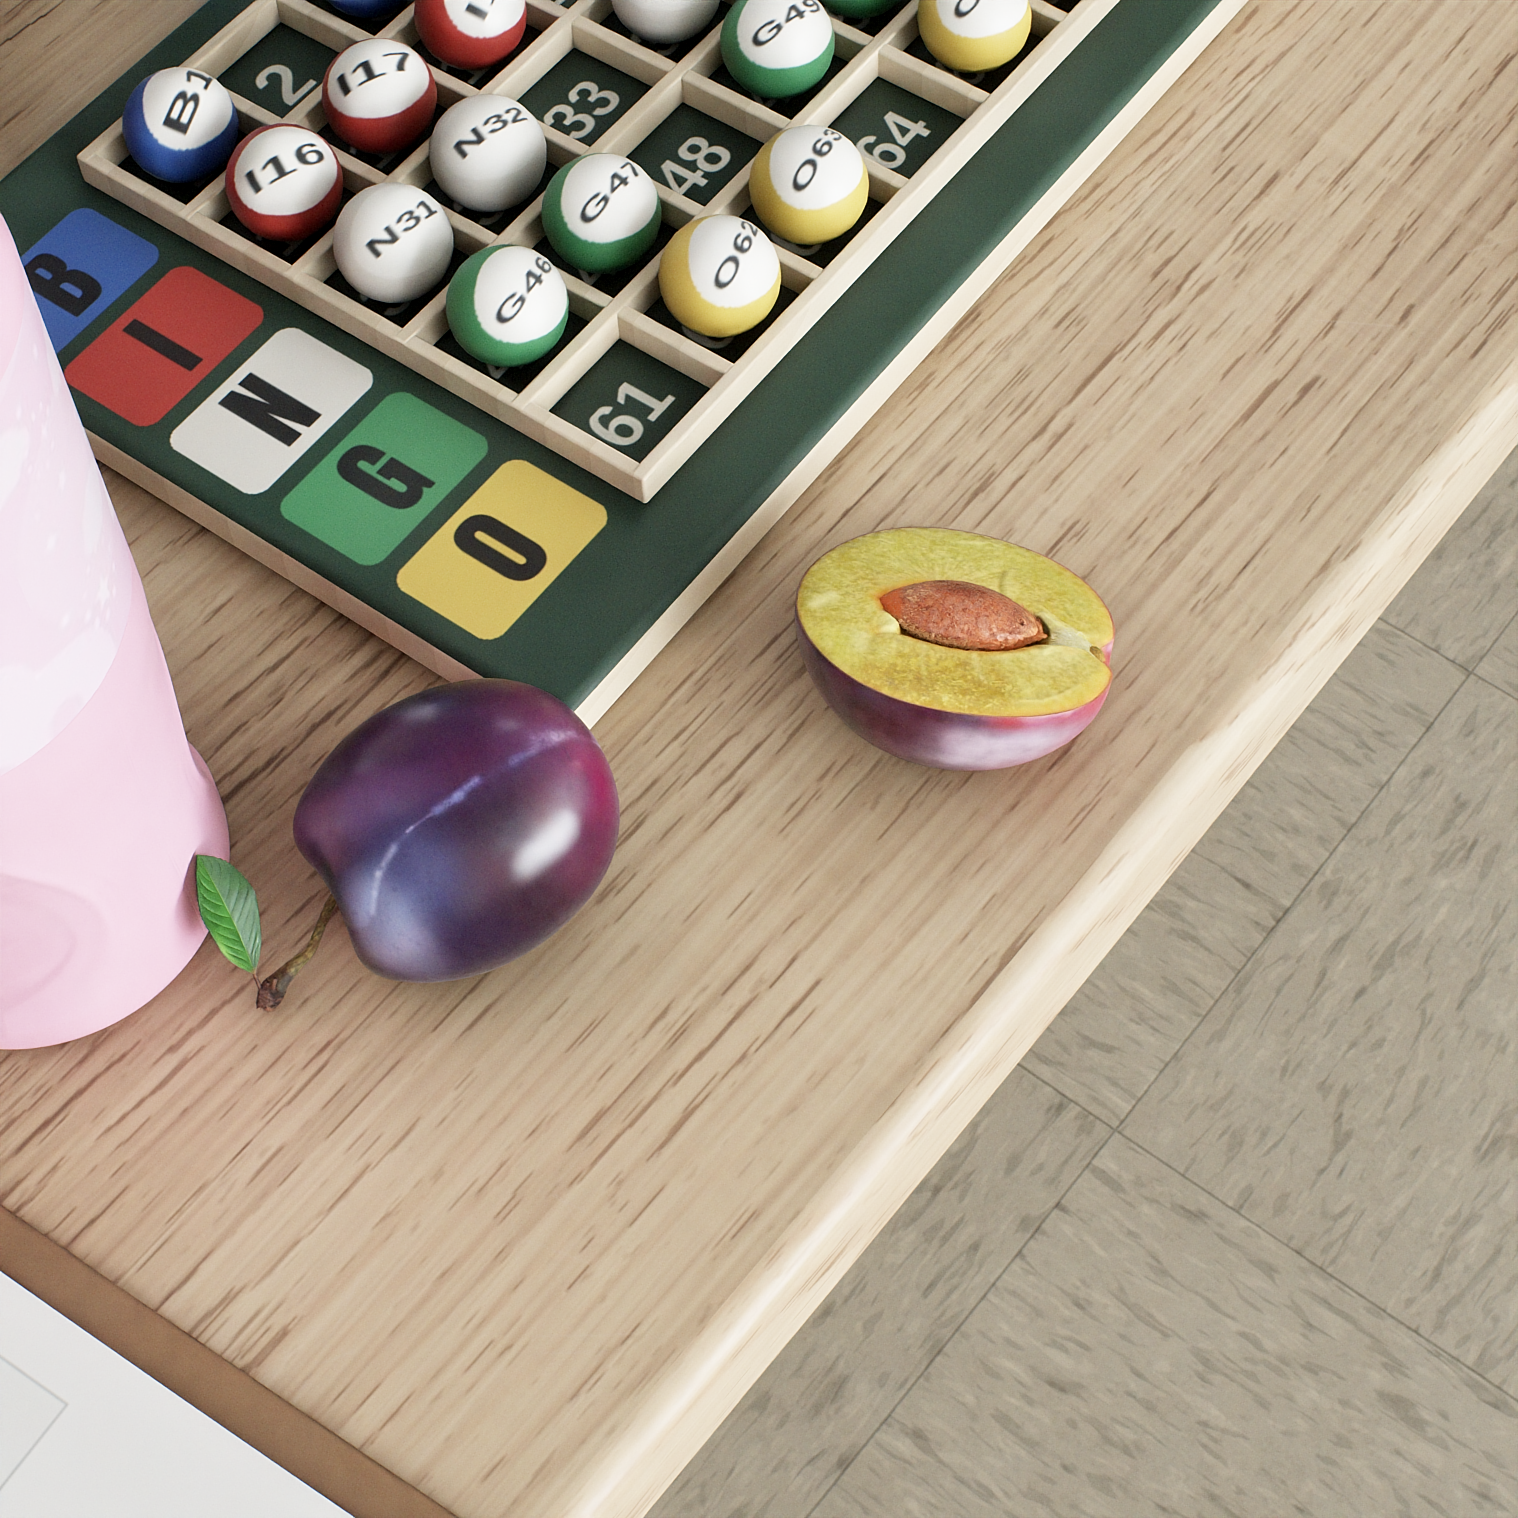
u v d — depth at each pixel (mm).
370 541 482
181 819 430
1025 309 520
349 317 502
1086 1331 1183
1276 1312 1184
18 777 383
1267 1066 1245
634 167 501
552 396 494
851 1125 433
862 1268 1202
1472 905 1284
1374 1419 1157
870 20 545
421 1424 410
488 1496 404
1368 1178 1215
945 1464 1155
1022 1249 1204
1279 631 479
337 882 429
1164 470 499
